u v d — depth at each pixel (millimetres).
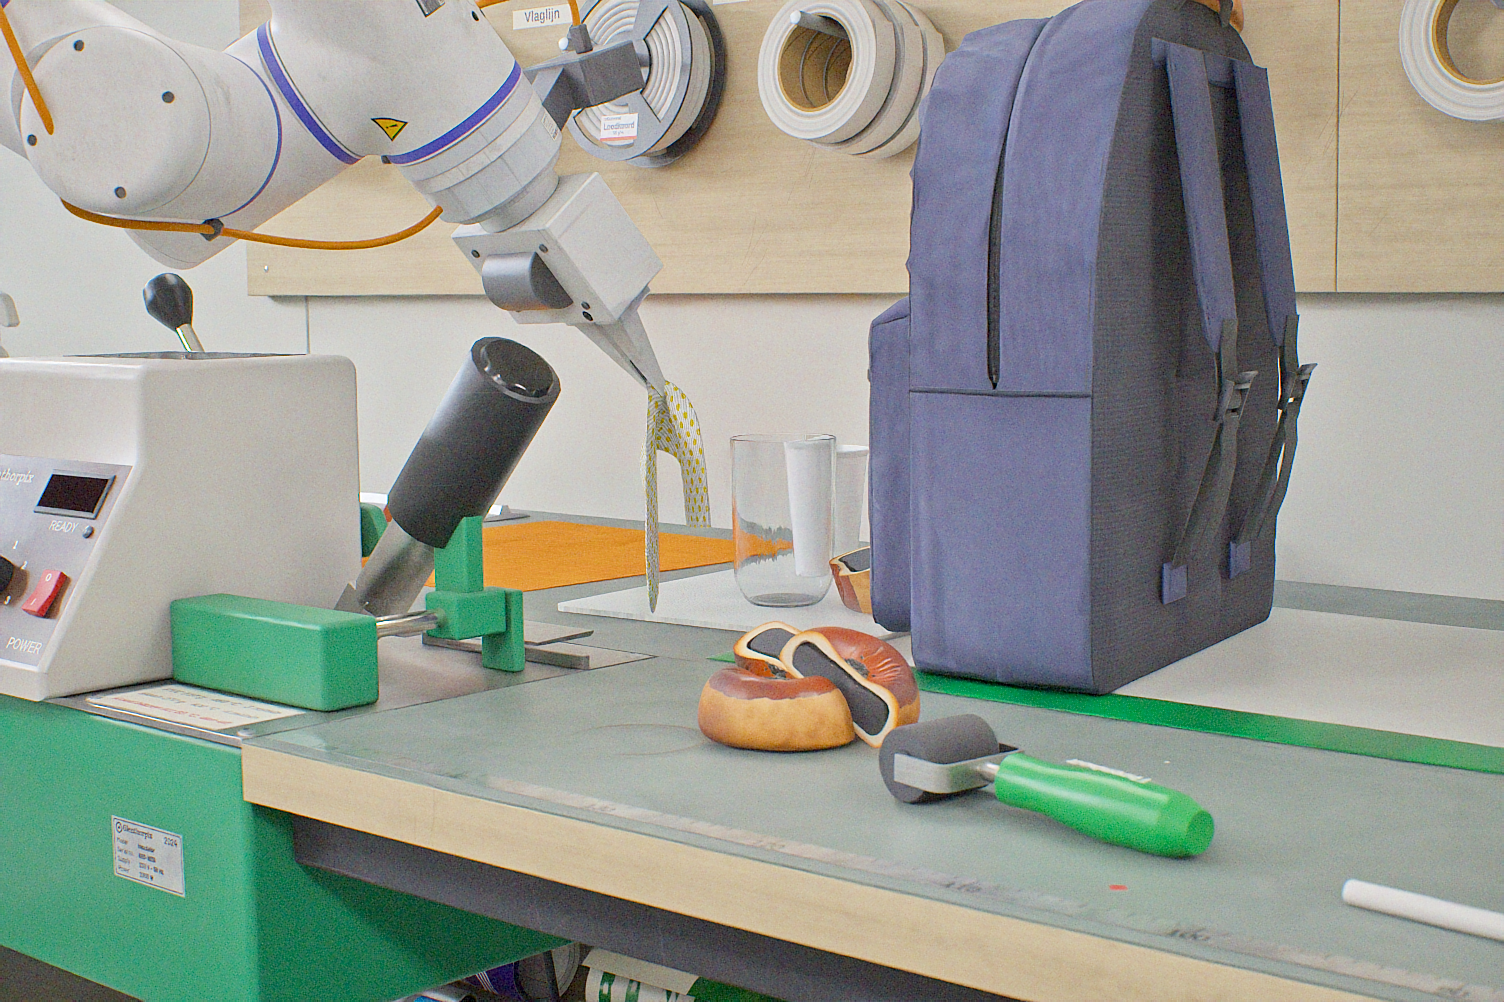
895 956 841
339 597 1381
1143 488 1228
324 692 1186
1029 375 1189
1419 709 1159
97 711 1216
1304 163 1593
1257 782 1003
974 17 1776
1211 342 1219
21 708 1276
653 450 1443
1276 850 885
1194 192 1214
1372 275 1565
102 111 1130
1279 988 730
